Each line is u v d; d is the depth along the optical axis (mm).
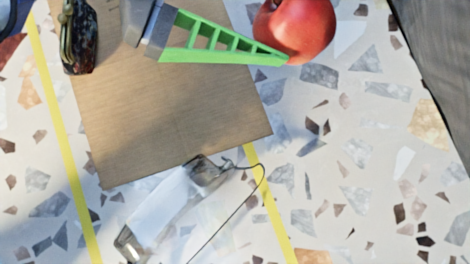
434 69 676
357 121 696
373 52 721
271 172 678
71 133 690
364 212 666
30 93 704
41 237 657
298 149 686
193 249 654
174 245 655
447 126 1277
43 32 726
